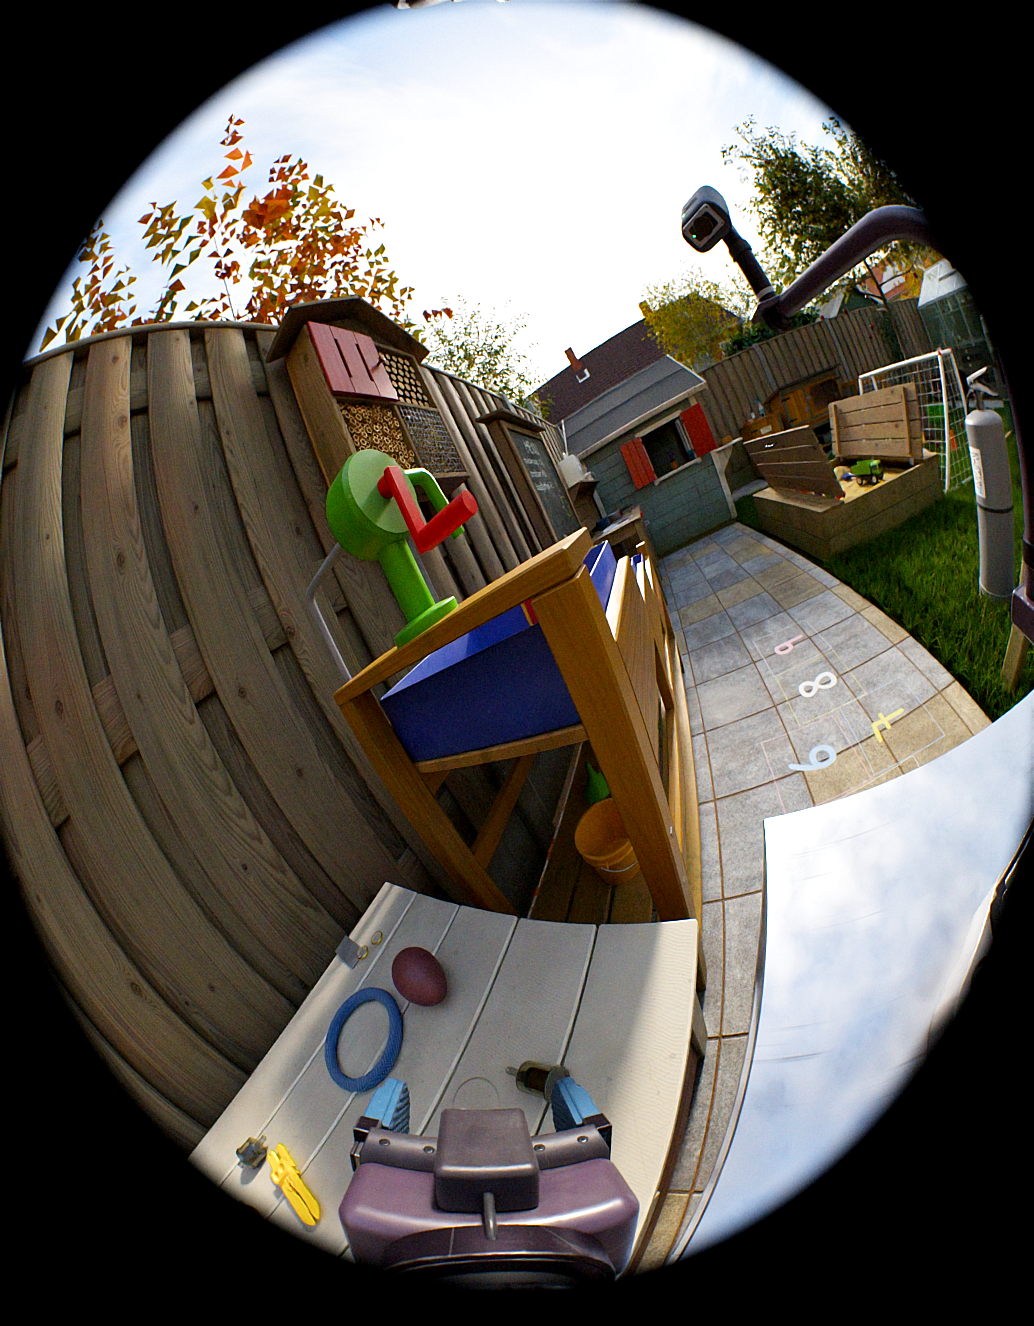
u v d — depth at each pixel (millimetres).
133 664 251
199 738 336
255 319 1356
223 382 437
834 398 2539
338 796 533
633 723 256
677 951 189
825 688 748
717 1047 270
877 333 1589
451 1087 148
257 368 539
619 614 331
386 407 760
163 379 286
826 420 2600
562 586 233
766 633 1209
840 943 99
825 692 738
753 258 168
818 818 199
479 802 855
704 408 3946
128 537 253
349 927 466
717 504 2840
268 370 557
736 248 173
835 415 1425
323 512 668
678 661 1206
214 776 342
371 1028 220
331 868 466
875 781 408
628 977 193
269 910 338
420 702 428
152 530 315
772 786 672
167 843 244
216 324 391
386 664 349
